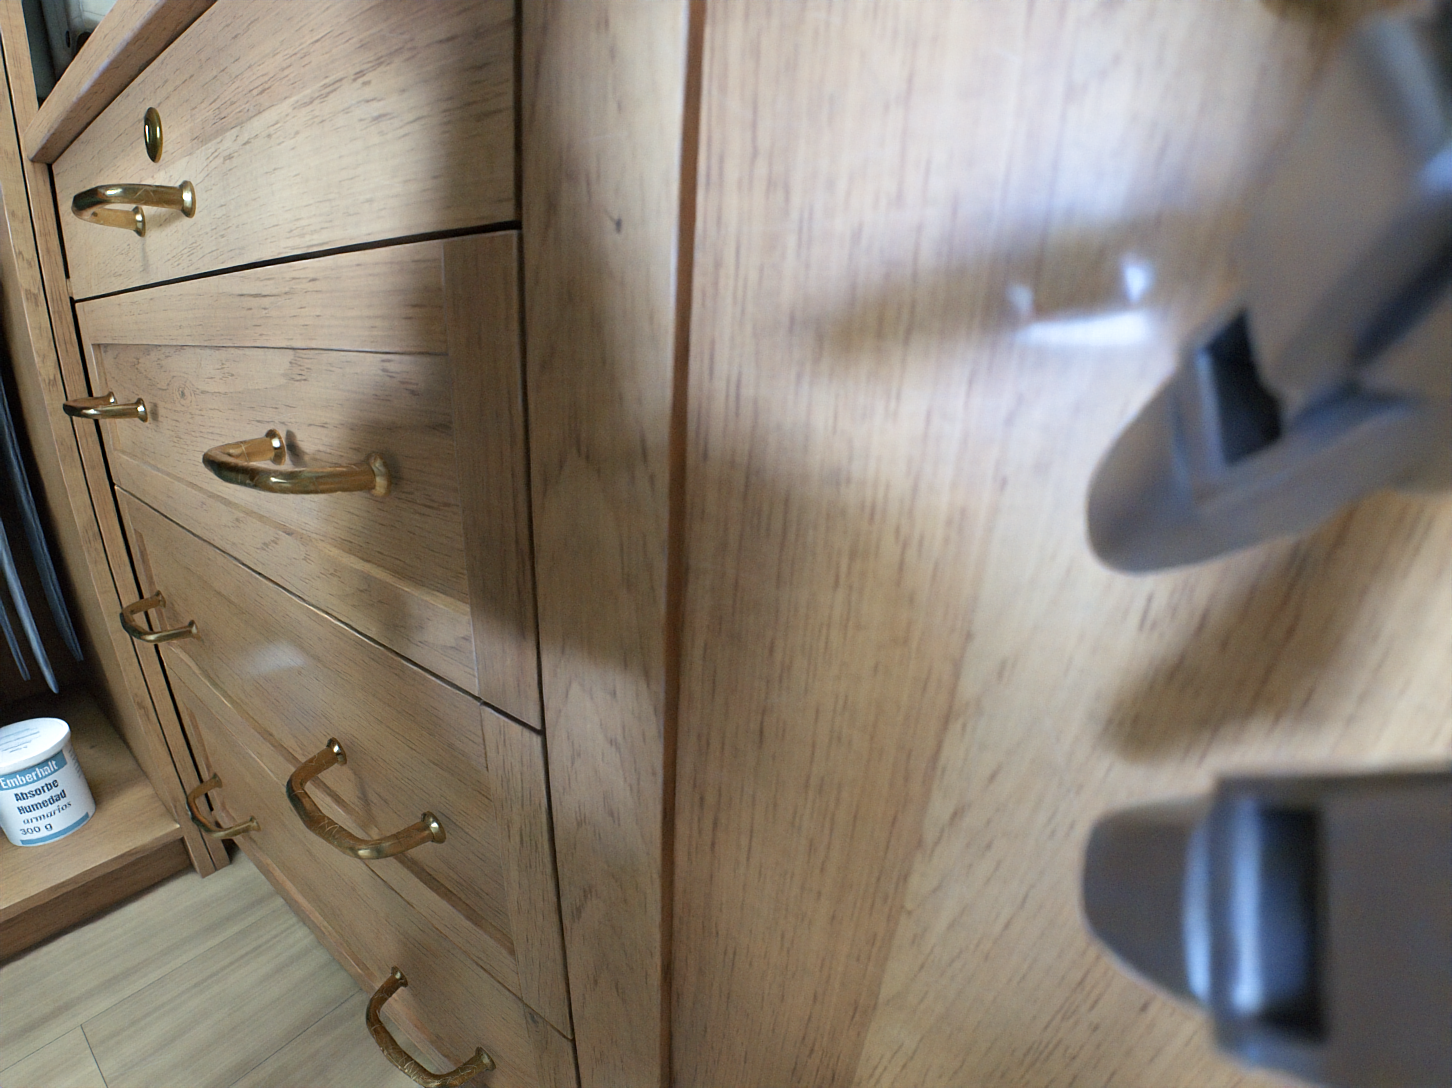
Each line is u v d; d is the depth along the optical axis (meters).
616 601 0.194
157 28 0.263
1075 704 0.135
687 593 0.188
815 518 0.158
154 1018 0.543
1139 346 0.111
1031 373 0.122
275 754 0.465
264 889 0.723
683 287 0.156
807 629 0.168
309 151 0.226
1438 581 0.094
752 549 0.171
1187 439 0.071
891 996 0.188
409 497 0.260
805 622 0.168
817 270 0.140
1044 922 0.152
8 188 0.448
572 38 0.149
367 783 0.383
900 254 0.130
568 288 0.172
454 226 0.191
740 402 0.161
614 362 0.170
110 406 0.422
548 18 0.151
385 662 0.299
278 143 0.238
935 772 0.158
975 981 0.169
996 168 0.115
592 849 0.241
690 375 0.167
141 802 0.716
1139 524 0.080
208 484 0.410
